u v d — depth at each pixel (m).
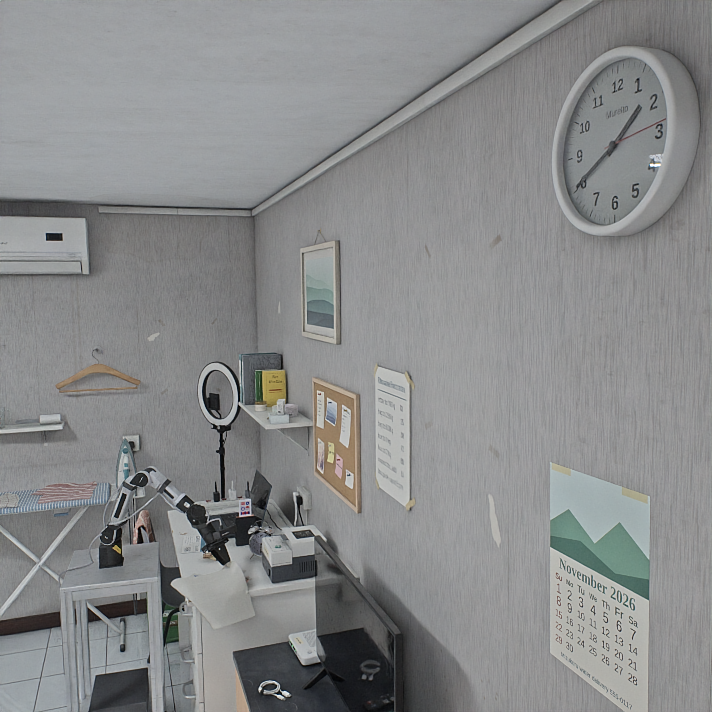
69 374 3.734
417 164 1.809
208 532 2.599
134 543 3.151
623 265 1.087
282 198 3.274
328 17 1.264
